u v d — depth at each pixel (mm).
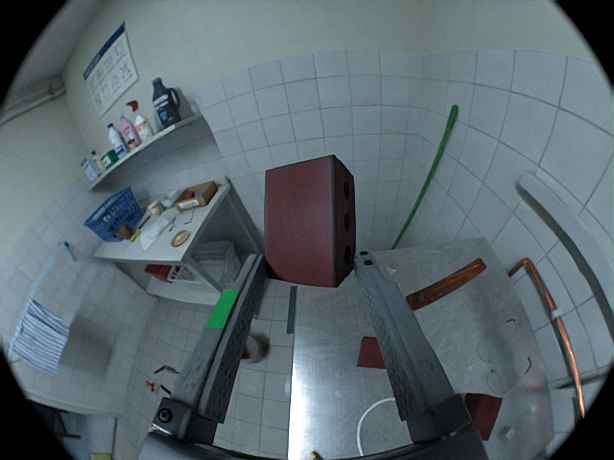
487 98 263
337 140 831
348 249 118
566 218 105
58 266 406
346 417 171
